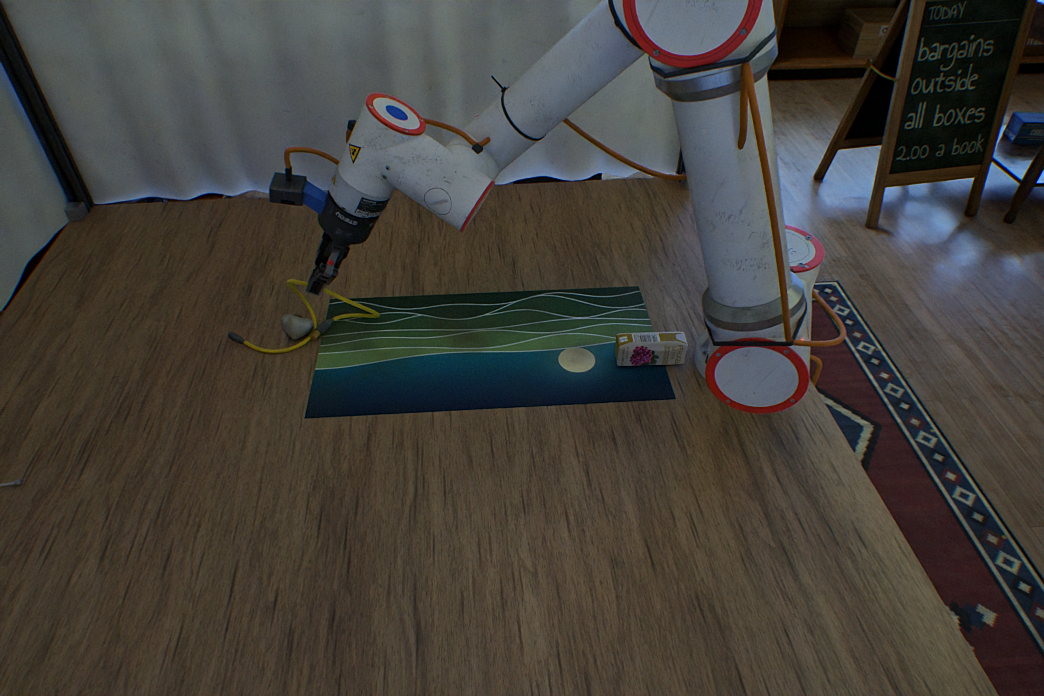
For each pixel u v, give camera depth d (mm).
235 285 1202
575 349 1078
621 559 807
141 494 874
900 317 2363
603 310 1150
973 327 2325
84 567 798
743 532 835
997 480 1851
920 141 2648
